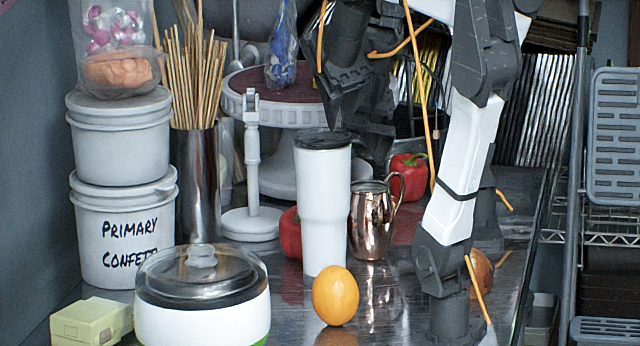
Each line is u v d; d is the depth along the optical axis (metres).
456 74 2.172
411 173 2.938
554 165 3.783
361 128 2.724
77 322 2.289
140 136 2.504
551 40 3.718
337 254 2.546
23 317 2.600
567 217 3.647
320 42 2.391
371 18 2.667
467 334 2.321
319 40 2.390
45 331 2.393
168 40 2.663
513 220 2.880
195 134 2.672
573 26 3.712
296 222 2.658
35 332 2.390
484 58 2.141
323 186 2.500
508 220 2.880
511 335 2.378
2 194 2.498
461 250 2.310
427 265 2.289
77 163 2.545
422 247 2.288
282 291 2.547
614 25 4.207
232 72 3.266
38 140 2.638
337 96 2.413
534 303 4.155
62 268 2.767
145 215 2.530
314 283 2.389
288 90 2.966
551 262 4.395
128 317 2.362
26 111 2.583
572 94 3.727
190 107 2.719
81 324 2.285
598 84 3.604
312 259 2.544
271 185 2.987
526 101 3.750
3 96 2.490
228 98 2.951
